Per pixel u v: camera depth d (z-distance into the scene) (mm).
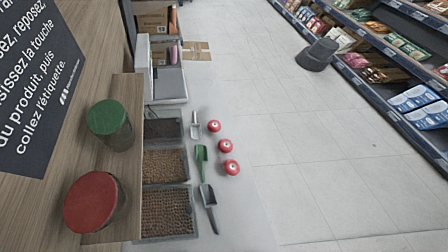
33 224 243
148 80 890
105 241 370
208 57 2732
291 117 2041
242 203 779
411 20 2140
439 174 1641
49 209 278
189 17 3559
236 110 2104
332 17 2873
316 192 1546
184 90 1110
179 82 1154
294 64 2636
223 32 3201
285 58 2726
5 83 211
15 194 217
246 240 698
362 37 2399
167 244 691
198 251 678
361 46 2485
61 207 310
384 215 1439
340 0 2546
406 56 1866
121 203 414
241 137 1881
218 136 985
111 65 690
